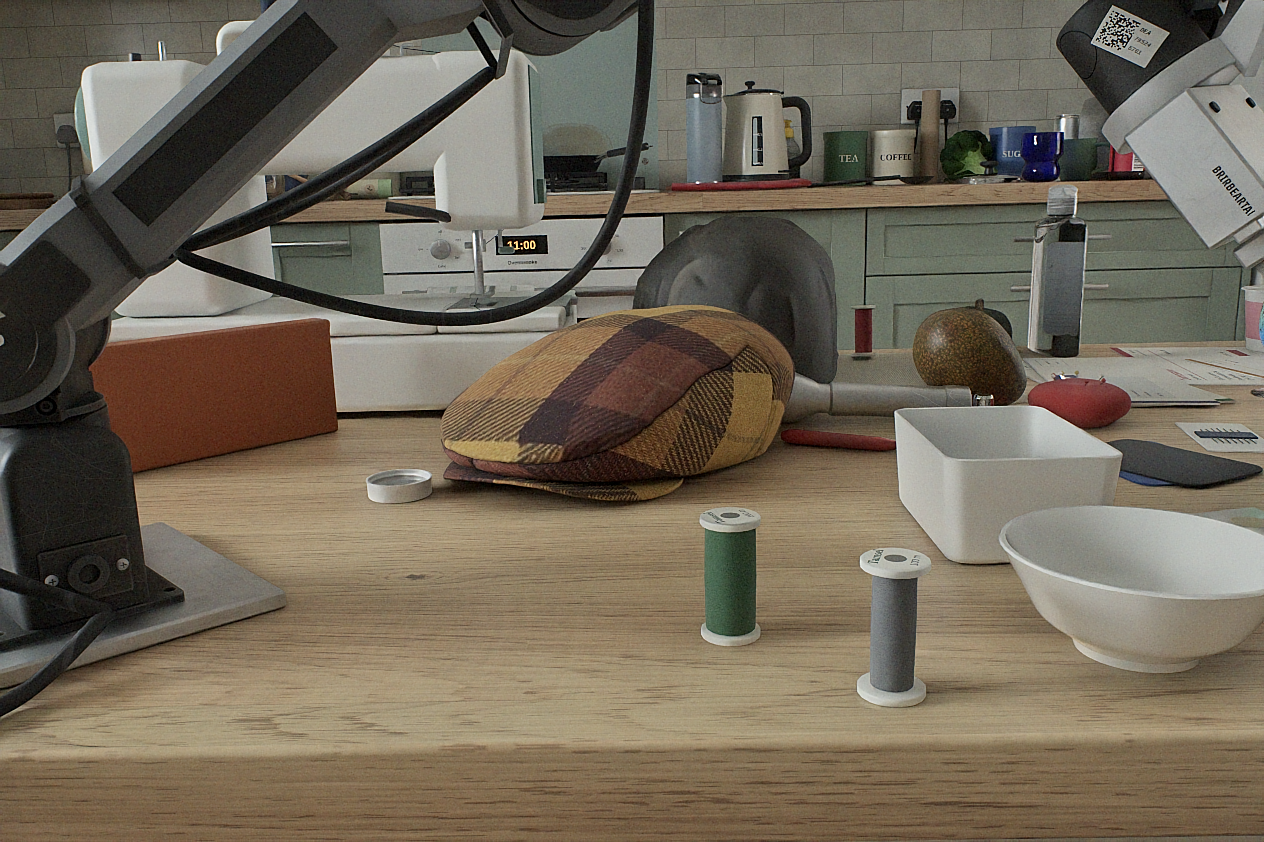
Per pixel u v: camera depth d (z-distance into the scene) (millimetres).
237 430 794
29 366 442
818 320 916
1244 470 669
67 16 2780
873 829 376
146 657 450
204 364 769
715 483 683
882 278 2331
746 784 373
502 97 870
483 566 546
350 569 547
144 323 882
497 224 896
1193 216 524
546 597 503
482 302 965
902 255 2327
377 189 2525
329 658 444
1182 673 411
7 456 434
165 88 858
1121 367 1015
